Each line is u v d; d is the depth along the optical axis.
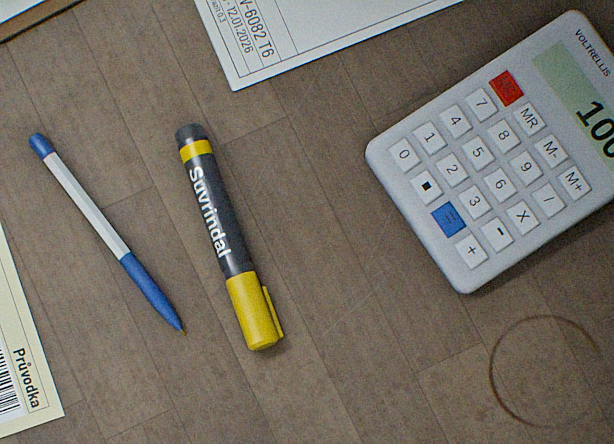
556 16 0.800
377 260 0.777
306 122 0.789
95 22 0.797
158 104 0.790
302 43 0.795
